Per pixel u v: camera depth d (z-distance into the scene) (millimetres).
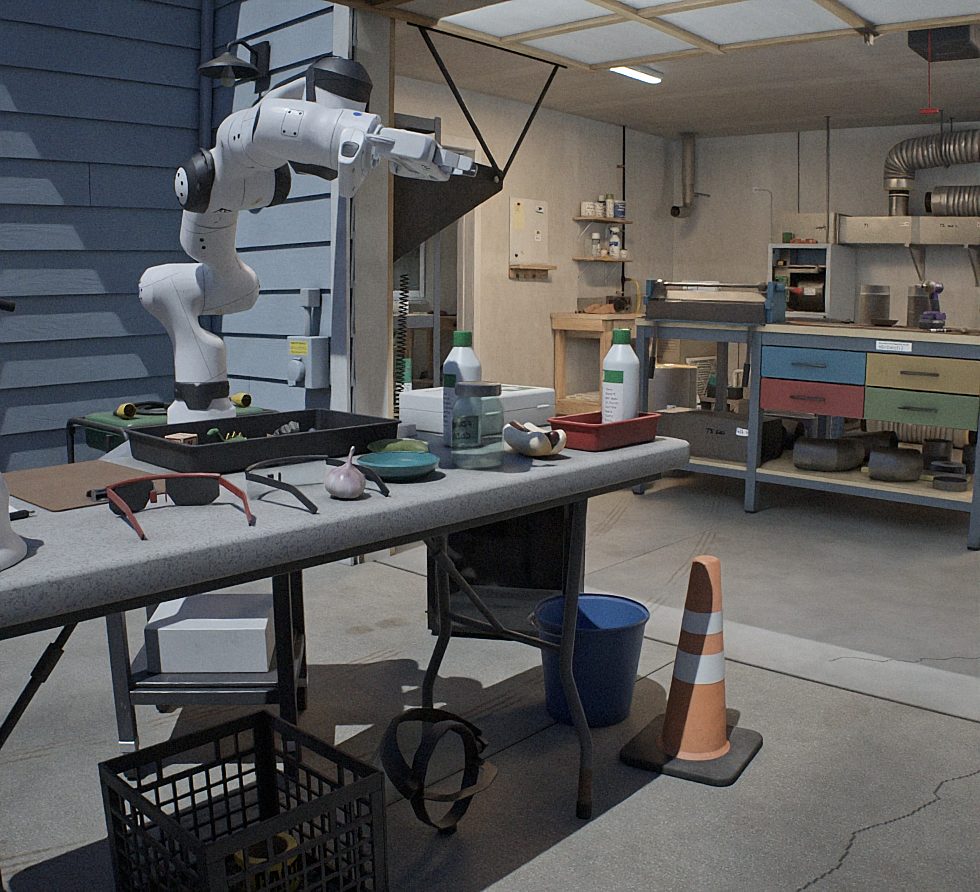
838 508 4571
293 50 3523
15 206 3404
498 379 7076
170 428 1618
